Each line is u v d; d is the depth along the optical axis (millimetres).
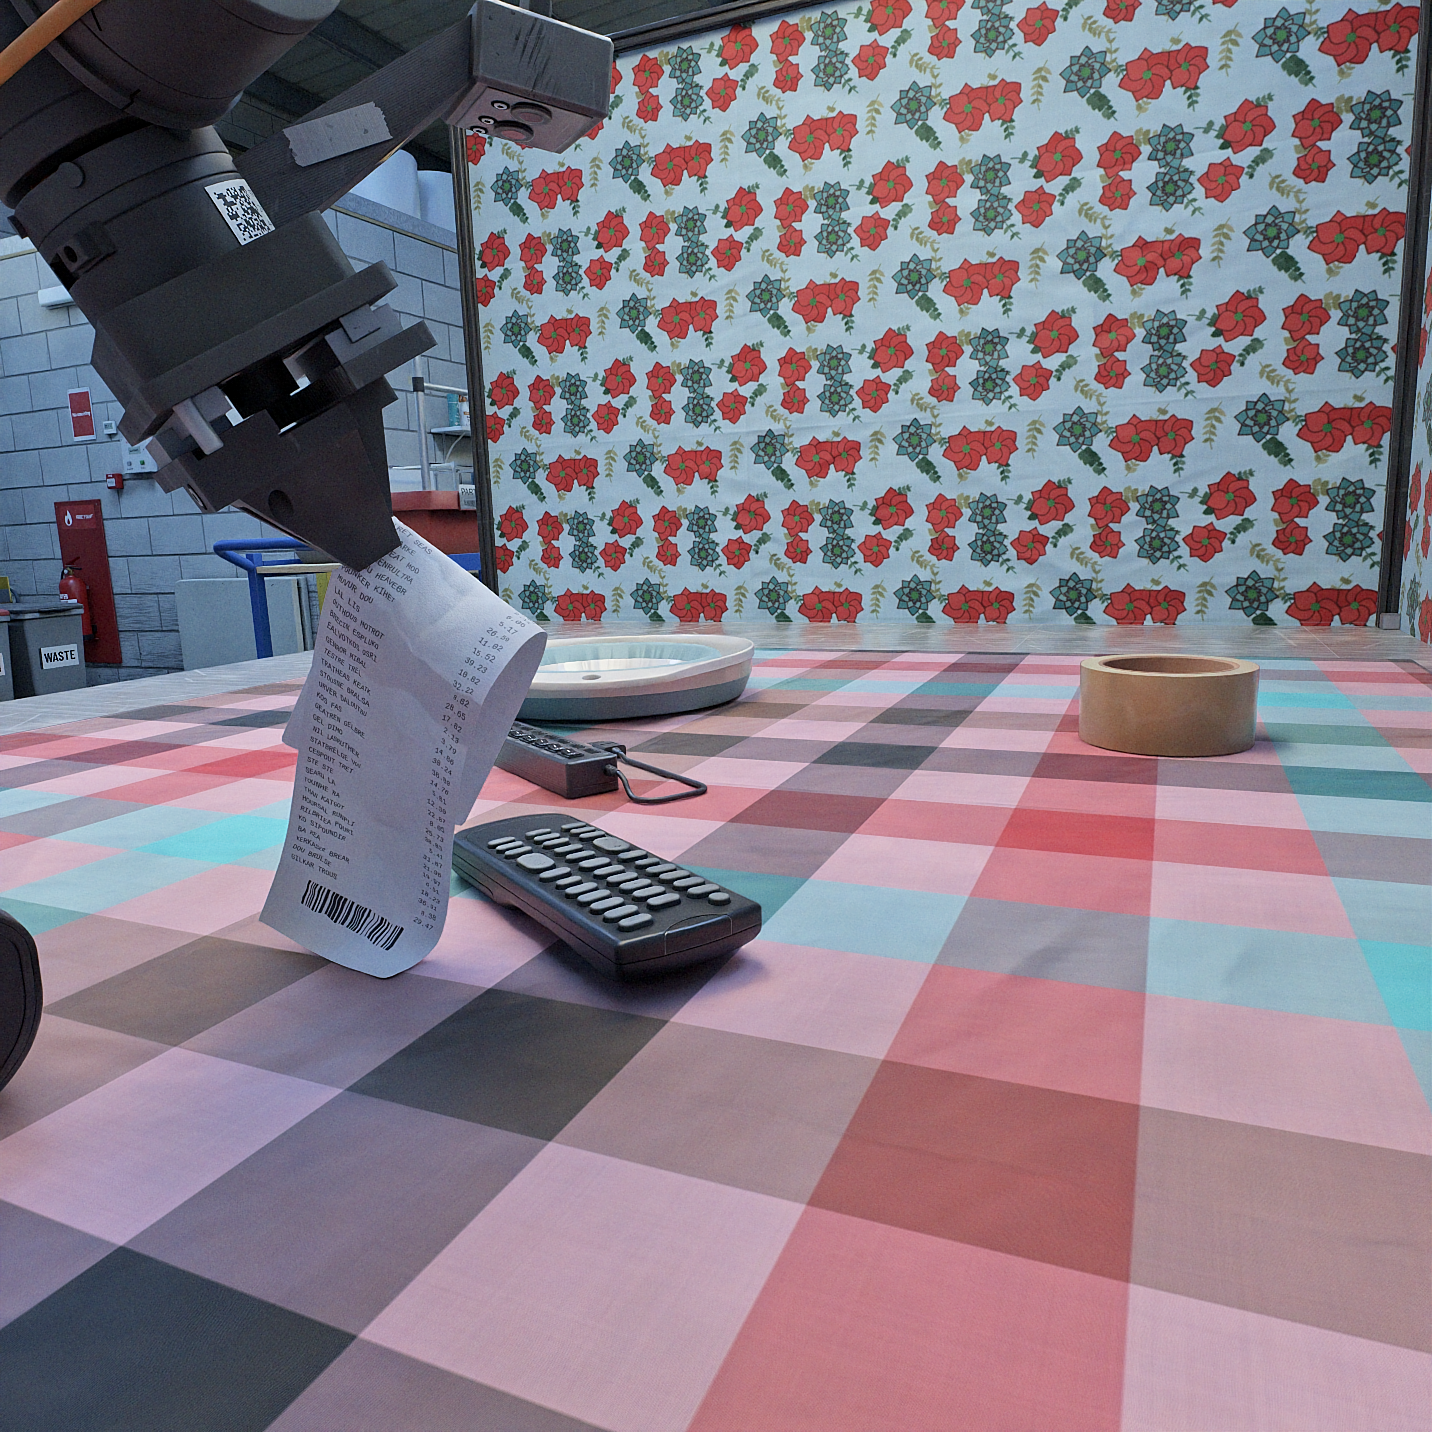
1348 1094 250
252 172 276
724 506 1518
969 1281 194
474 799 358
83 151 282
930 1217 212
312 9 229
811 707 804
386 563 323
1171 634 1200
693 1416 166
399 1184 229
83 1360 181
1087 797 522
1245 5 1150
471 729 311
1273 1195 214
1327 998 300
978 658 1047
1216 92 1177
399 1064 282
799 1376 173
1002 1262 198
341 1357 181
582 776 556
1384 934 342
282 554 5594
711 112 1419
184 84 234
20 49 220
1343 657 973
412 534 325
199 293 249
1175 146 1204
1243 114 1170
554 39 297
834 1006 307
